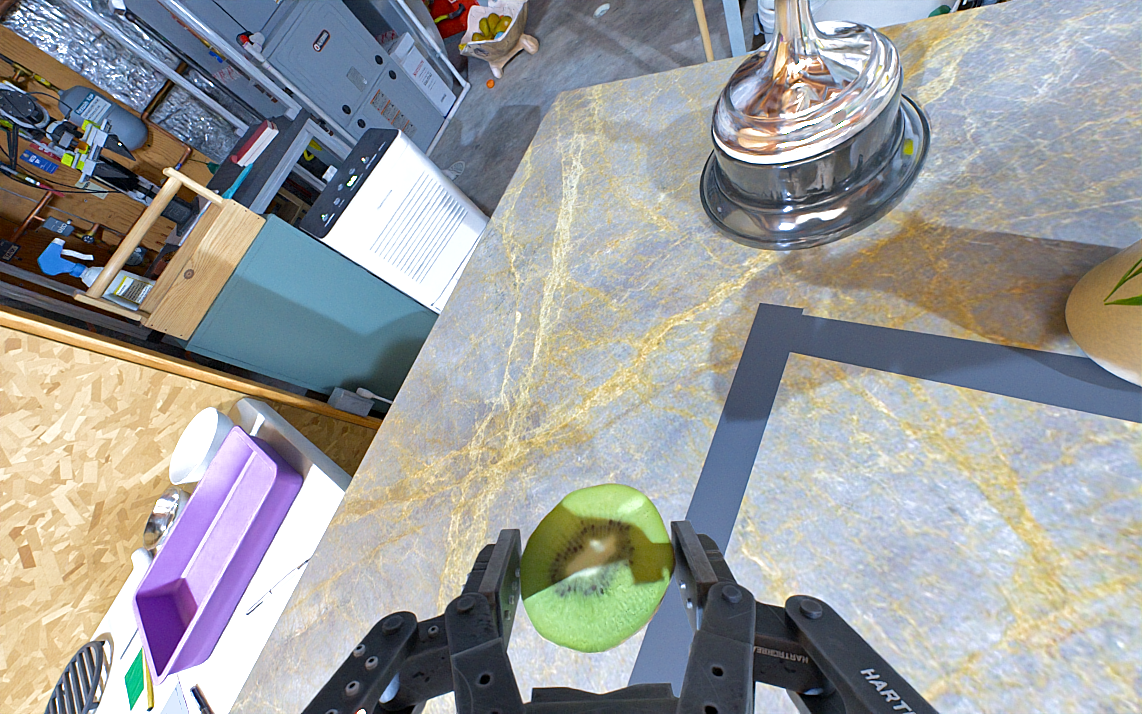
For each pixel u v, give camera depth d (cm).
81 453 76.9
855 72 22.3
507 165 215.3
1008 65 26.4
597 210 40.0
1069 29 25.5
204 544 74.9
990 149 25.0
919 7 99.1
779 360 26.2
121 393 79.2
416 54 246.6
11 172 192.5
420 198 127.4
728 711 7.7
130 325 124.9
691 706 7.8
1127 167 21.5
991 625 17.7
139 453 83.1
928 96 28.2
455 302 45.5
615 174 40.8
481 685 8.5
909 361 22.8
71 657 82.0
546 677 25.6
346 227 115.8
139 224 95.0
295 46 202.3
